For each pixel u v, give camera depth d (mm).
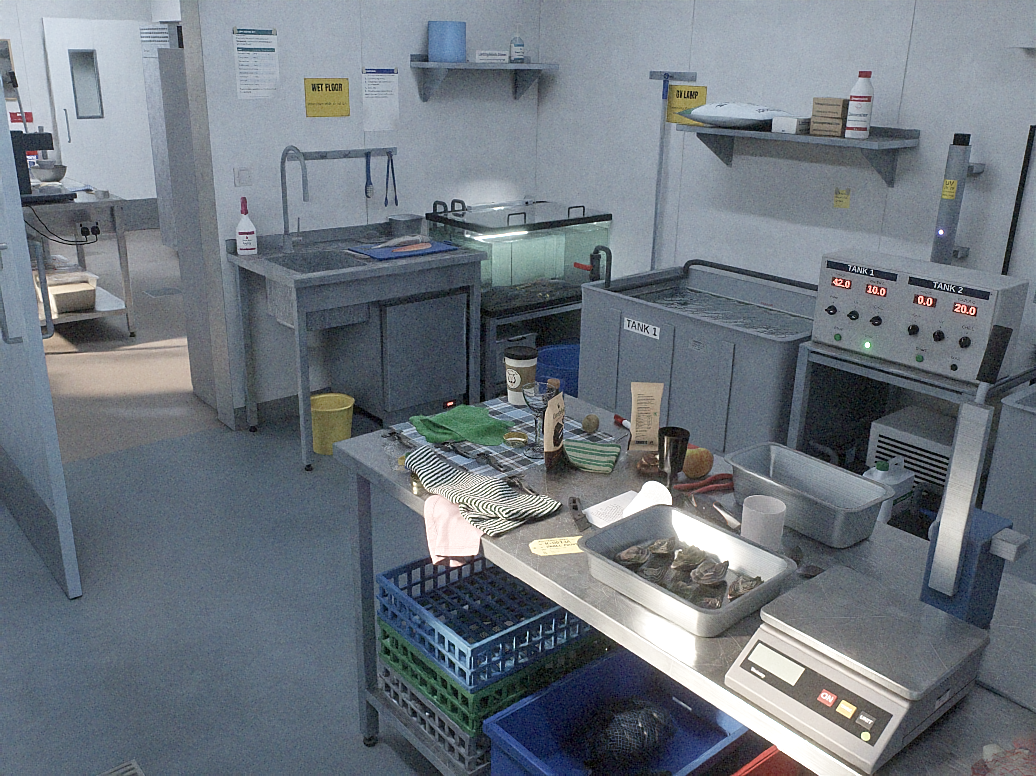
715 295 4406
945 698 1335
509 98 5194
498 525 1877
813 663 1351
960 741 1316
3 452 3624
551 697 2190
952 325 2930
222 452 4406
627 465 2182
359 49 4534
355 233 4773
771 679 1362
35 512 3358
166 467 4236
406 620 2267
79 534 3640
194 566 3432
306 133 4474
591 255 4207
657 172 4672
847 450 3988
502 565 1808
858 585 1495
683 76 4497
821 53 3931
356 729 2624
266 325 4610
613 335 4036
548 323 5646
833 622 1395
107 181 9377
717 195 4491
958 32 3491
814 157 4053
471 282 4541
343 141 4611
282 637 3028
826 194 4044
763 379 3479
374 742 2561
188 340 5031
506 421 2420
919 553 1818
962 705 1390
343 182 4672
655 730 2223
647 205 4847
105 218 5872
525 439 2265
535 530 1875
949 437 3441
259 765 2485
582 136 5110
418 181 4956
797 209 4169
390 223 4817
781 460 2052
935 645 1345
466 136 5077
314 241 4636
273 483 4102
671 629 1559
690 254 4692
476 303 4591
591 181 5126
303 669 2874
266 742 2568
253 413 4613
